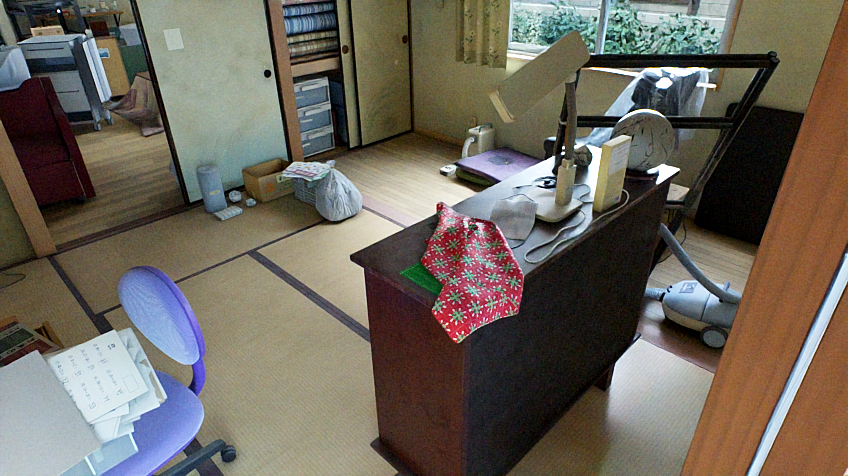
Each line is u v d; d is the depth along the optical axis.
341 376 2.291
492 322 1.236
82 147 4.938
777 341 0.253
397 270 1.272
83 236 3.436
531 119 4.093
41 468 0.898
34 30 5.632
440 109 4.757
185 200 3.792
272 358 2.399
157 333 1.558
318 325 2.596
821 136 0.211
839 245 0.220
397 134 5.002
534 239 1.386
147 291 1.471
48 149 3.624
